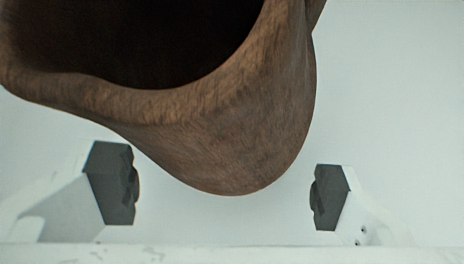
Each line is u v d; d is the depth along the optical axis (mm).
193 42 224
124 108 92
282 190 270
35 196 71
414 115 265
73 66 116
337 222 113
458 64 261
